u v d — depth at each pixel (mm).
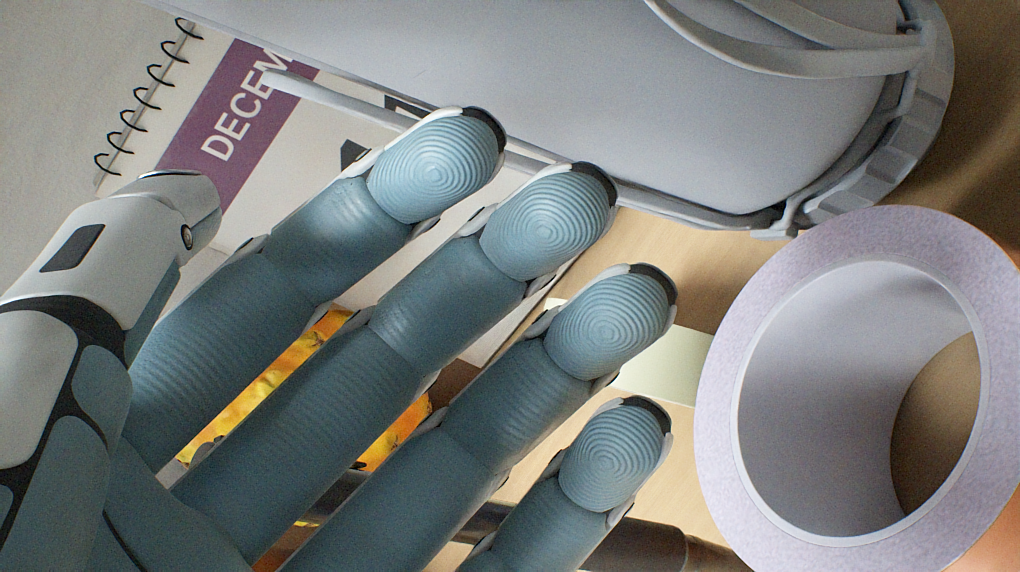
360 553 204
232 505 202
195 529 187
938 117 302
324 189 216
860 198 310
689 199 299
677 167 283
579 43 250
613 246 419
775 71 259
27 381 158
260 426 210
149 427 197
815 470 296
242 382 209
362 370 216
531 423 213
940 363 311
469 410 216
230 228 417
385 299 222
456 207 416
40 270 184
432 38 242
